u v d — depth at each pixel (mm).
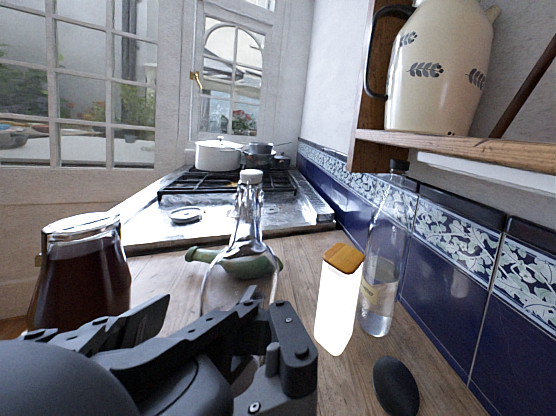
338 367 288
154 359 53
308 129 1275
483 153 159
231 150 1041
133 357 54
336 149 822
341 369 286
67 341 66
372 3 350
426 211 375
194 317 331
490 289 270
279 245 559
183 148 1193
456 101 235
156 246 474
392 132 267
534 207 240
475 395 275
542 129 239
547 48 184
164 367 56
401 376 281
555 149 122
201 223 598
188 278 407
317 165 1016
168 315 329
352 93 724
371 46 292
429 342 342
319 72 1143
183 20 1101
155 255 459
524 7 265
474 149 166
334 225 698
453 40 225
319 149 987
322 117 1027
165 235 519
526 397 228
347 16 823
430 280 355
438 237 347
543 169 126
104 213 241
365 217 566
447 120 240
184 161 1205
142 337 106
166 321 319
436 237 351
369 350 316
